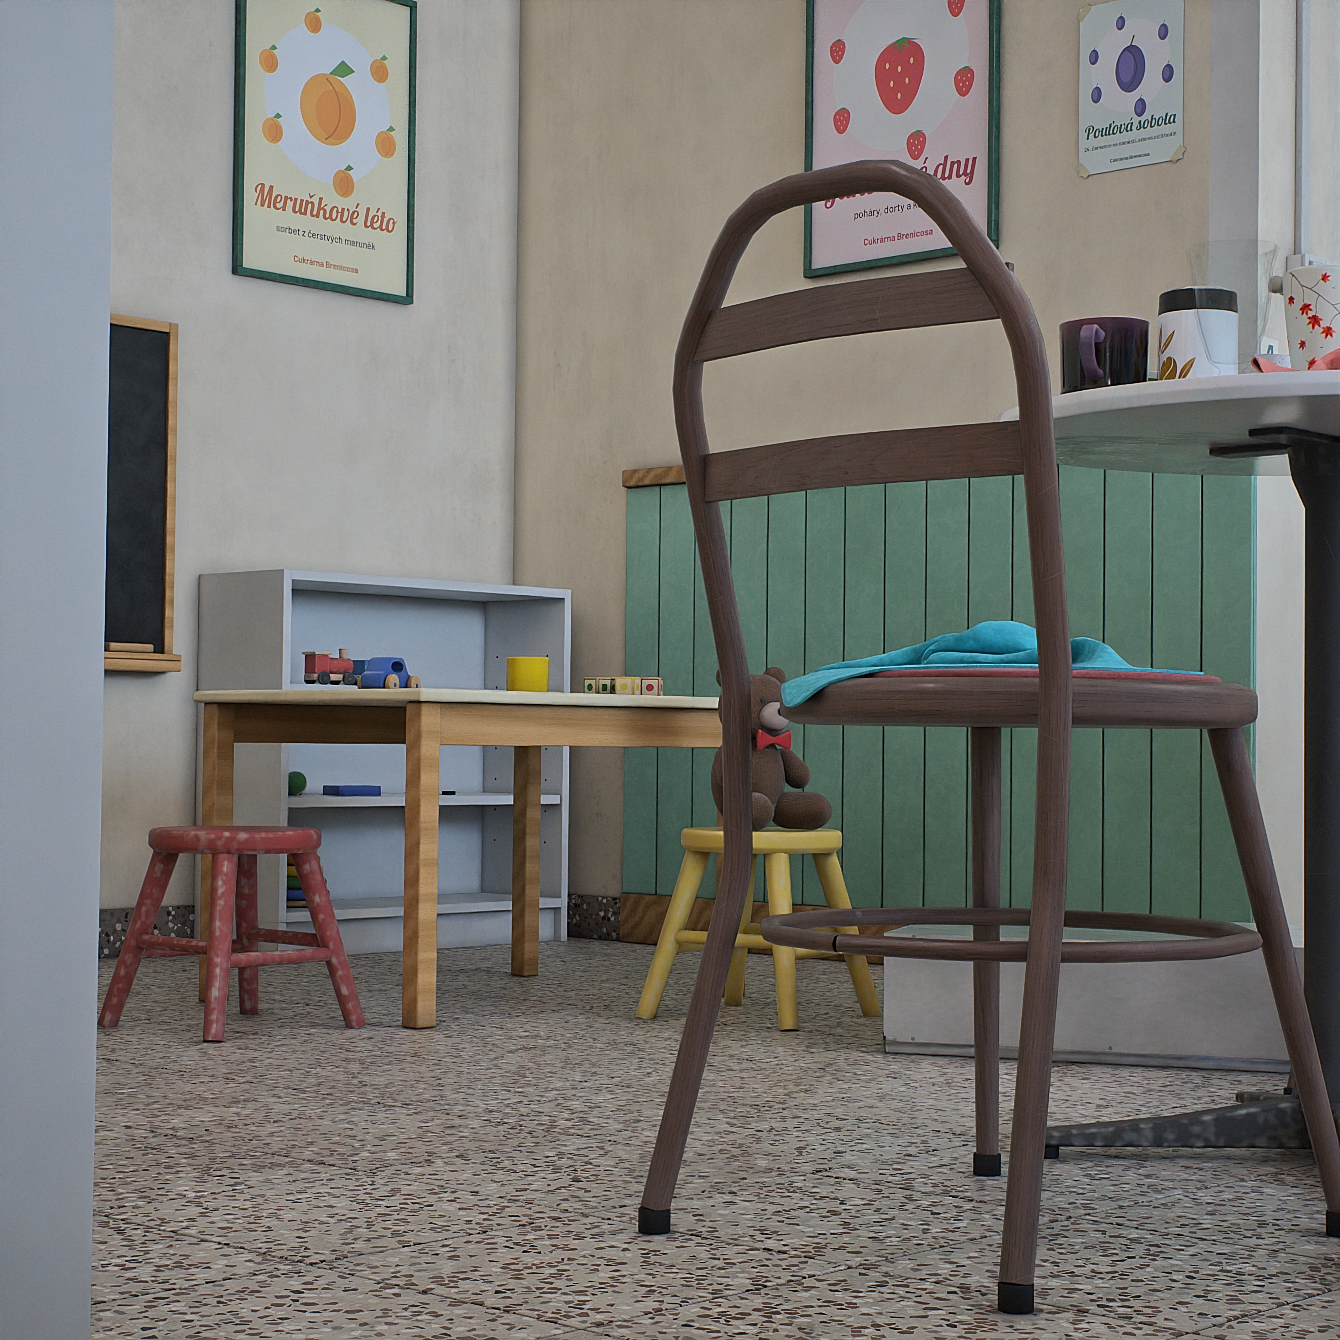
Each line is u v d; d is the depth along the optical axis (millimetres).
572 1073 3087
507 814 5250
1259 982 3177
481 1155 2469
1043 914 1878
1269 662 4193
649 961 4682
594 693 4124
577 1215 2167
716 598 2125
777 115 4925
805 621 4824
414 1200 2225
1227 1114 2491
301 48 4996
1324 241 4346
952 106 4618
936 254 4622
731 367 4988
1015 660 2110
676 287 5098
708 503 2119
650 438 5135
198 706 4796
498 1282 1892
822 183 1967
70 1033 851
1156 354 4313
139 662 4616
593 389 5254
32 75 826
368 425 5119
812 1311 1807
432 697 3551
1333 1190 2109
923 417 4654
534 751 4372
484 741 3651
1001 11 4562
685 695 5028
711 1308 1813
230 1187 2281
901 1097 2910
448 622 5242
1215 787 4193
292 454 4976
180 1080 2991
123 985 3533
